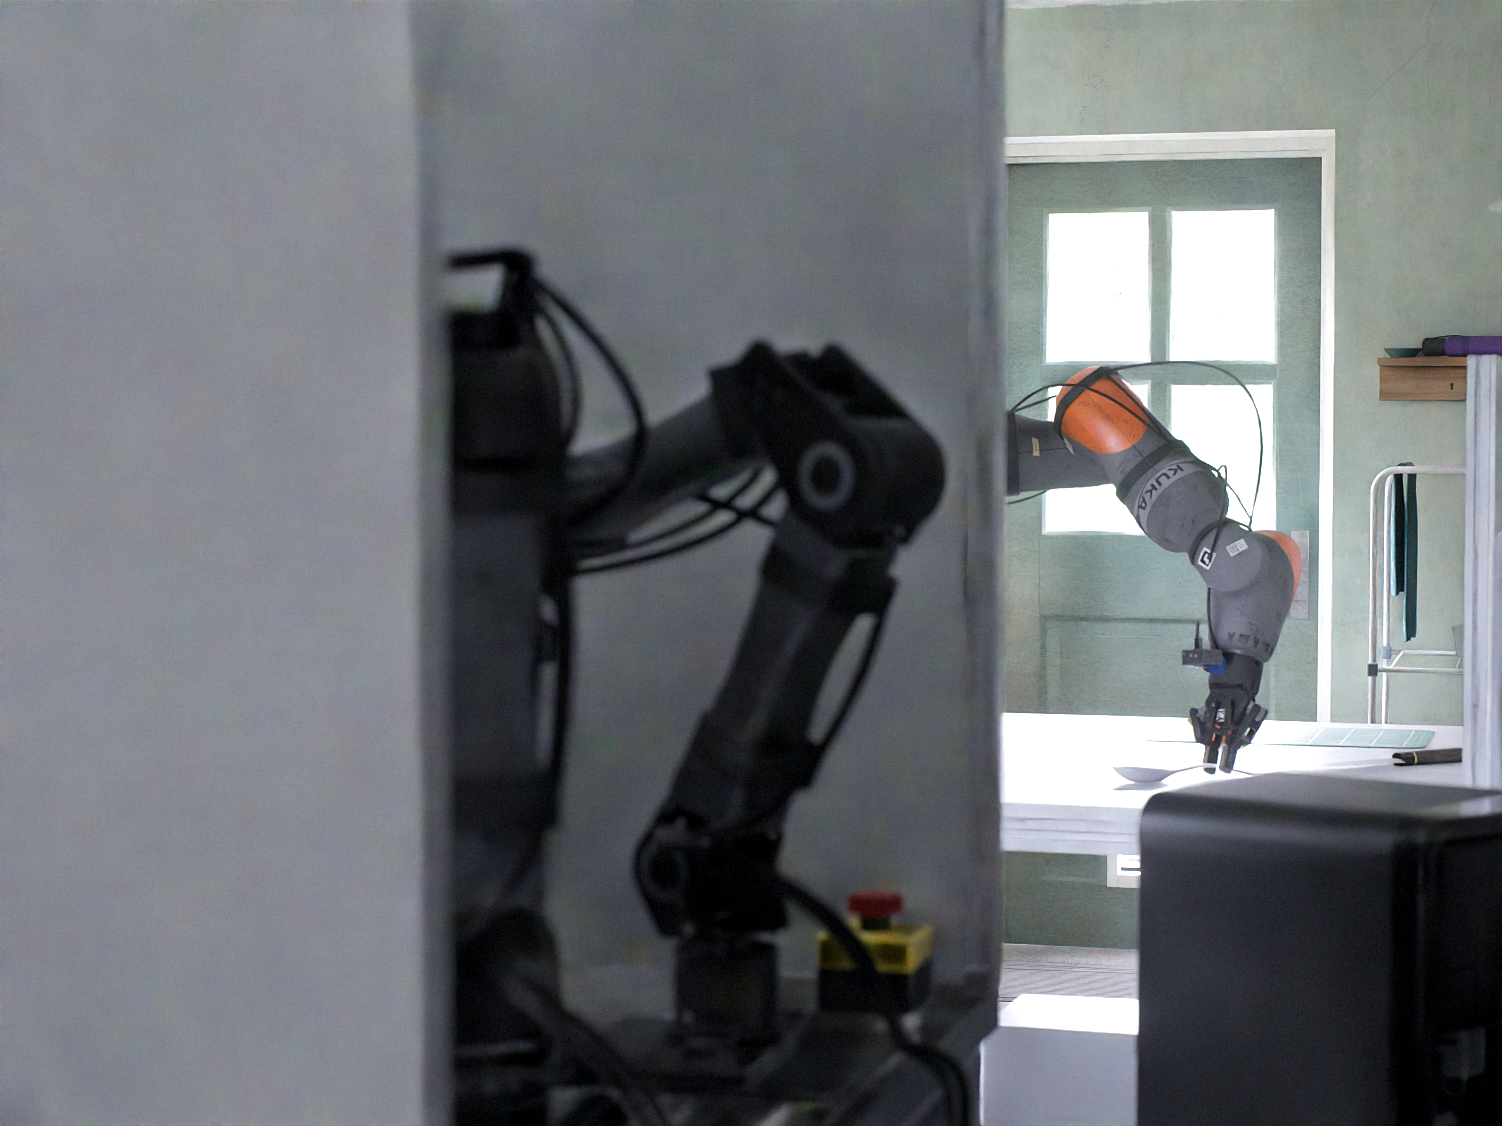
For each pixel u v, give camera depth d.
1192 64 7.059
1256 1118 2.323
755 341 1.684
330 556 1.054
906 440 1.674
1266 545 4.235
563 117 2.190
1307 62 6.986
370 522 1.049
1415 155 6.929
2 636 1.091
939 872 2.137
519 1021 1.361
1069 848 3.921
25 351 1.083
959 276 2.114
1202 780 4.182
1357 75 6.957
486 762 1.364
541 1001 1.298
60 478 1.082
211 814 1.071
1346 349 6.992
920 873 2.141
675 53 2.164
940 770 2.134
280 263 1.054
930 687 2.133
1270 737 4.768
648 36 2.169
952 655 2.128
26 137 1.079
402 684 1.048
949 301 2.117
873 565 1.693
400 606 1.047
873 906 2.028
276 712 1.062
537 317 1.415
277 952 1.066
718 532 1.904
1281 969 2.303
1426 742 4.687
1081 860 7.442
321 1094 1.064
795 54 2.140
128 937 1.082
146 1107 1.083
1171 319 7.332
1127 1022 4.264
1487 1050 2.420
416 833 1.049
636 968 2.197
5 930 1.096
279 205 1.053
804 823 2.163
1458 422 6.930
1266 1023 2.314
